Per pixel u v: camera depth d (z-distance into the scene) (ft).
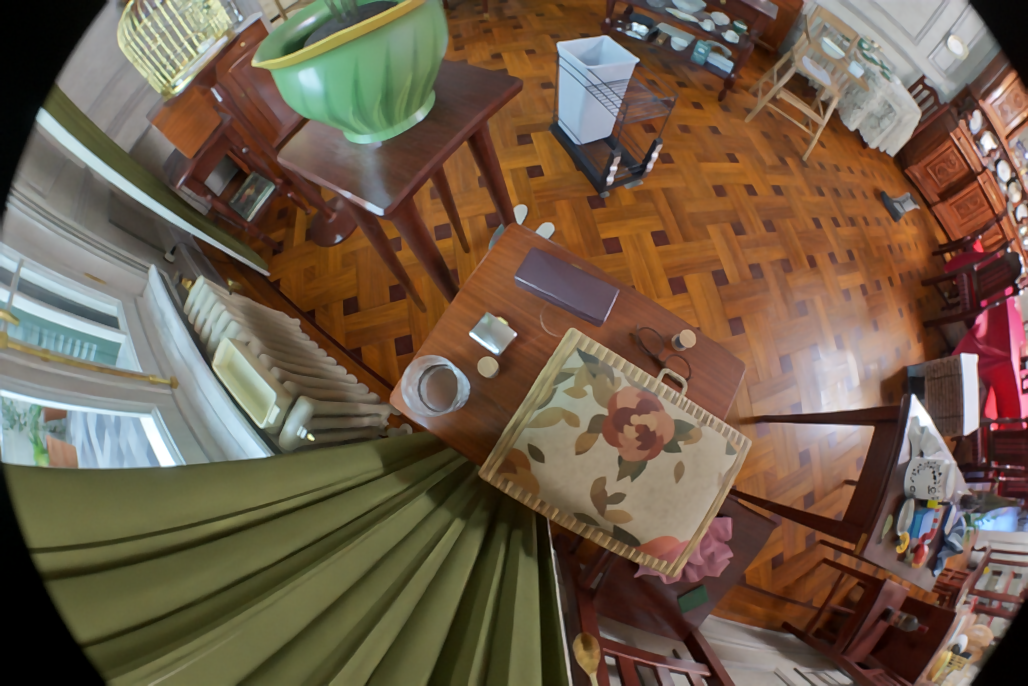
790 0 3.634
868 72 3.002
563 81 3.545
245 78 2.883
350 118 0.918
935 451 1.249
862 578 2.325
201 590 0.220
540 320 1.685
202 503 0.366
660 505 1.041
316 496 0.759
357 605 0.465
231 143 2.383
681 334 1.571
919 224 4.894
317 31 0.687
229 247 3.209
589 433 1.094
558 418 1.116
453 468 1.816
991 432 1.822
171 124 1.405
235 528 0.426
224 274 4.188
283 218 4.389
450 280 2.152
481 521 1.308
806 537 3.441
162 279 2.197
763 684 1.606
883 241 4.593
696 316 4.106
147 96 1.558
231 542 0.369
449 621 0.595
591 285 1.602
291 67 0.601
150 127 2.049
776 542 3.454
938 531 1.184
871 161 5.205
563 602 2.501
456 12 5.826
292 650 0.263
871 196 4.867
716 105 5.060
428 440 1.998
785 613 3.152
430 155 1.139
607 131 4.285
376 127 1.069
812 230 4.493
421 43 0.769
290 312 4.050
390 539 0.792
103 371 0.860
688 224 4.391
